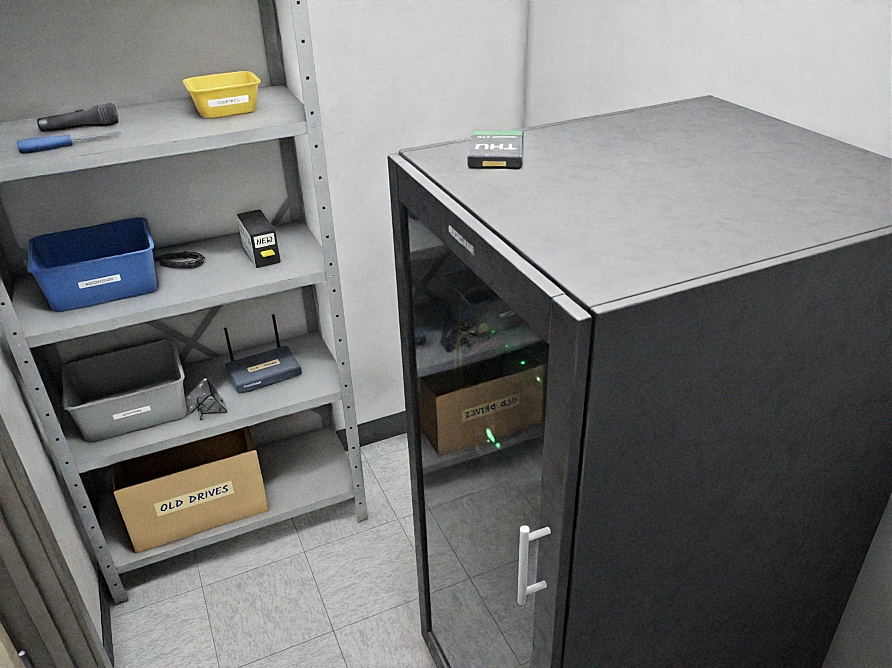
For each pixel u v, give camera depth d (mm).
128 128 1689
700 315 886
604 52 1869
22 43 1701
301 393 2110
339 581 2204
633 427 939
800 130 1295
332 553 2293
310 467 2412
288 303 2298
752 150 1221
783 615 1395
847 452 1190
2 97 1736
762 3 1399
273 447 2498
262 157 2046
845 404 1116
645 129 1326
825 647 1554
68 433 1995
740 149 1227
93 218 1946
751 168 1155
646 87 1756
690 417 977
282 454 2468
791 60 1371
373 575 2218
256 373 2135
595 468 949
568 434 903
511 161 1176
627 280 875
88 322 1729
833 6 1269
